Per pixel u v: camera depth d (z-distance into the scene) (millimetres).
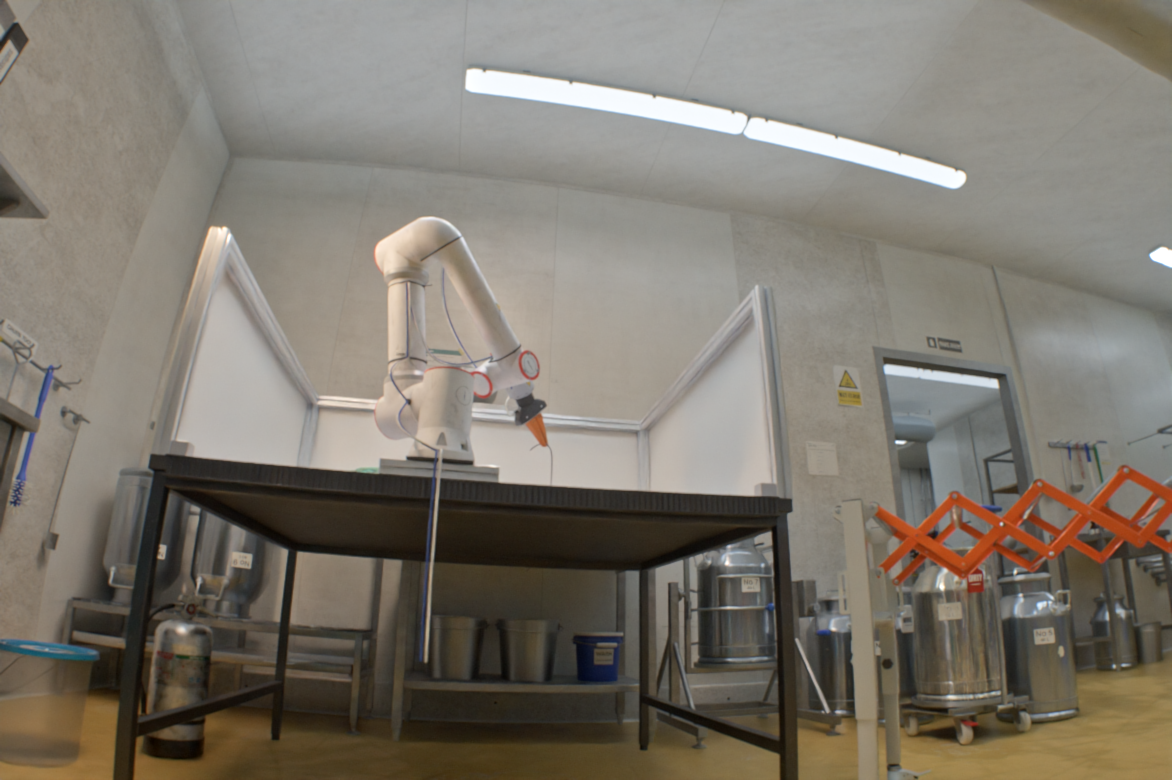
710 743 2292
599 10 2721
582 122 3439
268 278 3339
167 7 2433
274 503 1427
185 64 2744
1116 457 4236
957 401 7562
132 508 2332
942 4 2512
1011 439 4134
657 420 2508
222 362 1497
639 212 4009
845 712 2740
